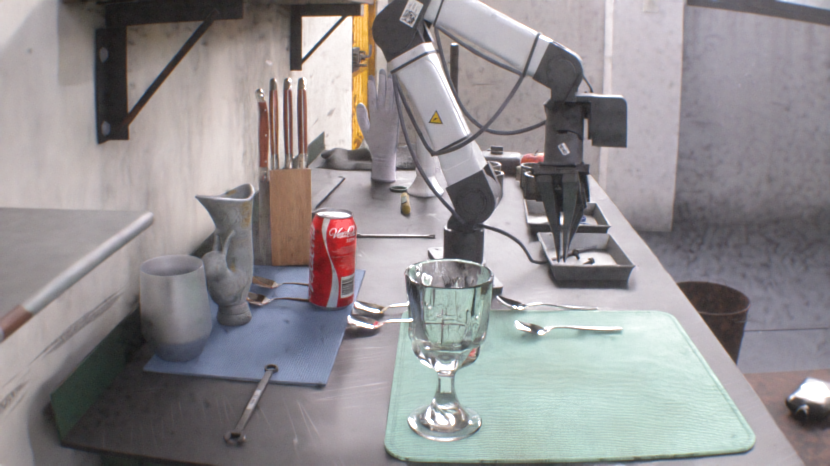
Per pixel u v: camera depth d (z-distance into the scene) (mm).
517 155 1917
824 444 965
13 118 632
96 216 186
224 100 1342
